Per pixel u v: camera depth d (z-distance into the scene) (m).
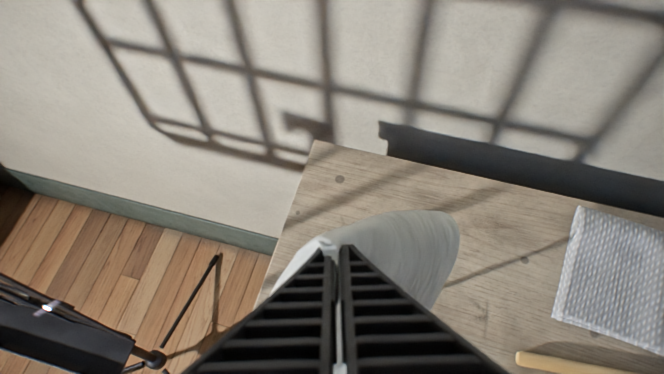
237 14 0.576
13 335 0.528
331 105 0.680
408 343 0.110
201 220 1.250
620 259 0.540
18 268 1.350
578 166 0.644
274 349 0.111
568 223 0.569
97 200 1.348
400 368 0.102
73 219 1.416
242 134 0.820
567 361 0.487
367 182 0.602
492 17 0.480
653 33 0.447
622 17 0.442
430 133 0.672
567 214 0.575
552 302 0.527
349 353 0.105
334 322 0.134
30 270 1.346
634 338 0.501
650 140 0.566
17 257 1.366
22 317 0.537
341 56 0.588
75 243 1.381
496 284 0.538
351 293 0.133
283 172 0.899
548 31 0.476
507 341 0.509
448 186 0.597
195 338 1.248
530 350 0.504
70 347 0.521
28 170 1.311
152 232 1.390
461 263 0.550
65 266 1.349
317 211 0.586
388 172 0.608
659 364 0.495
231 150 0.881
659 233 0.547
